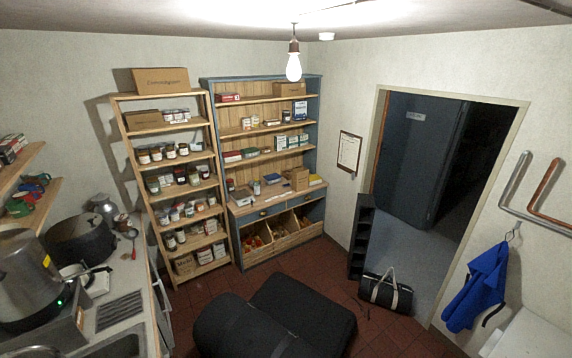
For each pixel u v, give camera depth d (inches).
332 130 100.23
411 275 105.29
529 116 48.65
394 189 137.96
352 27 48.07
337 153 101.18
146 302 55.22
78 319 48.91
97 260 63.26
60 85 64.38
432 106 109.47
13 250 36.83
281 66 97.20
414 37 63.56
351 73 84.31
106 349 47.29
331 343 69.05
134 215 85.12
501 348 48.75
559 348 48.82
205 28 51.71
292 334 59.97
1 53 56.84
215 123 80.83
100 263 65.45
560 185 47.36
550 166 46.51
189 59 78.51
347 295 96.27
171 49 74.79
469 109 101.75
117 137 75.95
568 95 43.60
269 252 108.40
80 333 45.46
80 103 67.99
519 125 50.16
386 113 82.11
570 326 51.41
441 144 110.86
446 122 106.65
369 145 85.34
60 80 64.01
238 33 62.79
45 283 41.21
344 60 85.50
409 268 108.76
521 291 57.41
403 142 125.60
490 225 59.48
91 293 54.83
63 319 42.73
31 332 40.65
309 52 100.22
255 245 113.58
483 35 51.56
